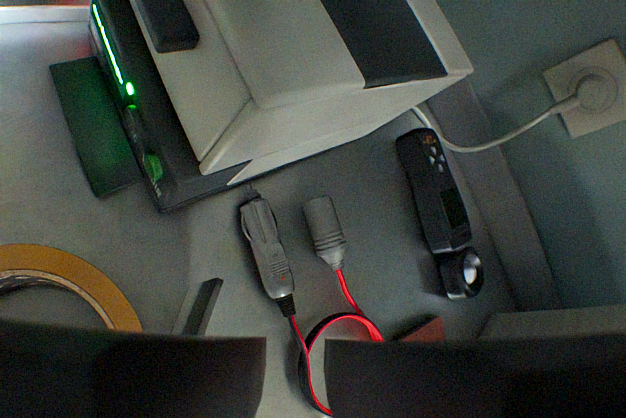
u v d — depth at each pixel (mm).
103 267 170
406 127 364
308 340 225
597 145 304
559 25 279
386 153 331
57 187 163
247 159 161
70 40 180
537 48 306
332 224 238
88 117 168
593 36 261
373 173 313
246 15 100
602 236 336
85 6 175
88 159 164
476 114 367
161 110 147
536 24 295
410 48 224
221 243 214
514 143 373
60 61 174
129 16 146
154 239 190
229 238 218
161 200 172
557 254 387
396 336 282
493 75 354
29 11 156
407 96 191
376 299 279
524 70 327
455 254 324
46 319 146
